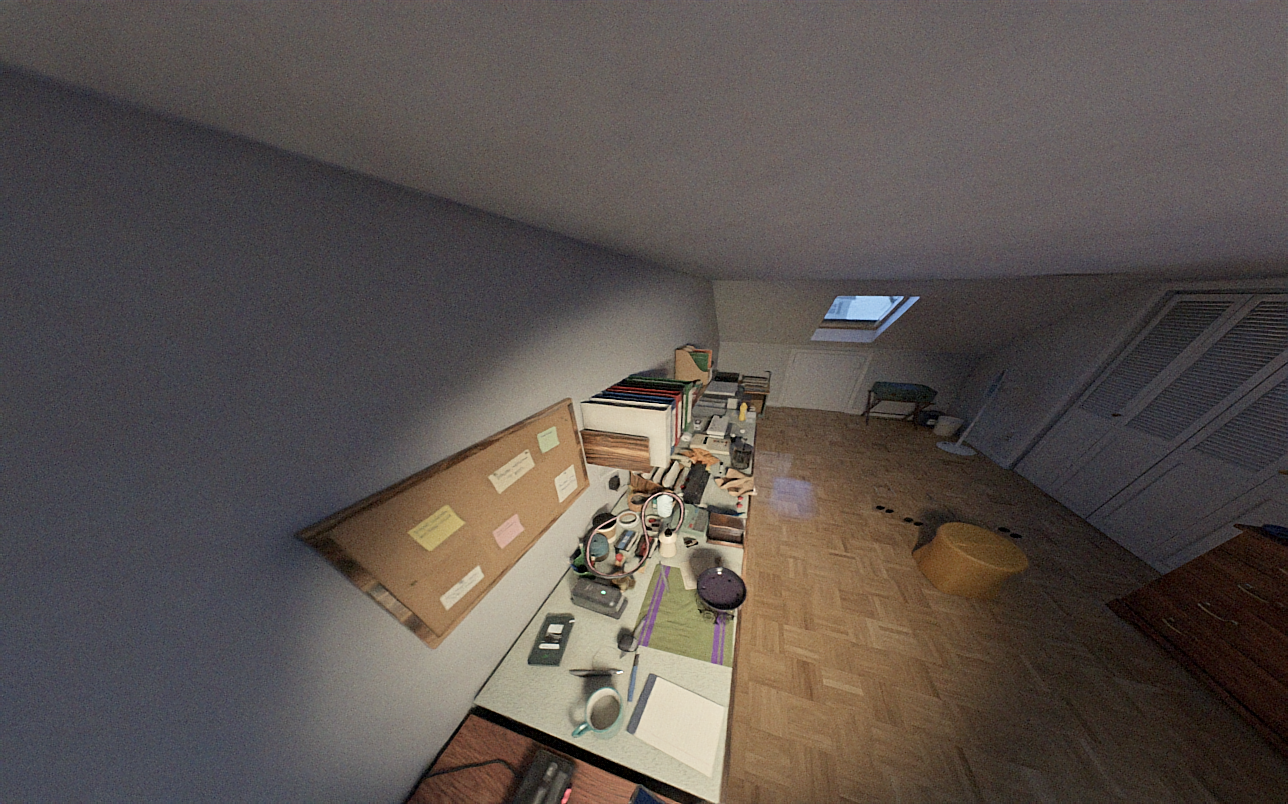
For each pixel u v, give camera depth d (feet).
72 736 0.880
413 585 1.742
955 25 0.558
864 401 13.472
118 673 0.932
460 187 1.423
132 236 0.835
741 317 11.174
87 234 0.780
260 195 1.025
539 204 1.678
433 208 1.538
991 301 8.301
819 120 0.860
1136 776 3.368
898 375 12.495
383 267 1.384
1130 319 6.941
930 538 6.691
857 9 0.528
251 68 0.681
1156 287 6.626
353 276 1.291
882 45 0.603
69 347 0.783
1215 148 0.996
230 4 0.530
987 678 4.227
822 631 4.803
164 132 0.851
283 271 1.103
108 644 0.908
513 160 1.133
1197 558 4.344
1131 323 6.918
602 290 3.242
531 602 3.014
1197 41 0.587
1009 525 7.099
